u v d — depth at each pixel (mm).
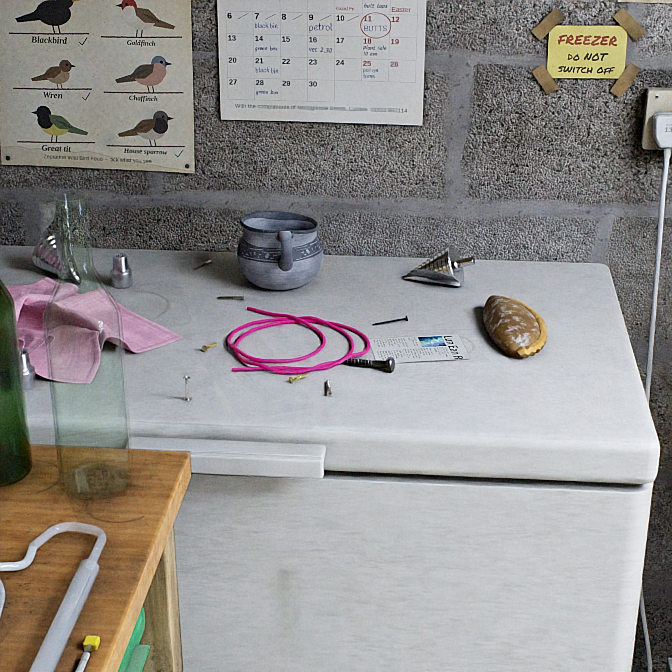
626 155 1891
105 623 1080
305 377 1531
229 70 1886
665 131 1817
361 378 1528
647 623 2227
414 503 1445
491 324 1628
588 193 1920
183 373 1541
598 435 1400
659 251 1898
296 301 1745
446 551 1467
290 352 1595
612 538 1441
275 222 1818
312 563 1490
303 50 1865
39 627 1075
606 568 1458
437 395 1488
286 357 1582
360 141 1917
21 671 1022
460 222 1956
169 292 1774
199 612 1533
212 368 1554
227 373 1541
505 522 1445
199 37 1874
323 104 1895
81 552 1176
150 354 1590
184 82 1901
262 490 1455
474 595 1489
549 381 1521
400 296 1761
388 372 1542
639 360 2023
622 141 1883
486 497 1434
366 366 1552
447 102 1882
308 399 1479
